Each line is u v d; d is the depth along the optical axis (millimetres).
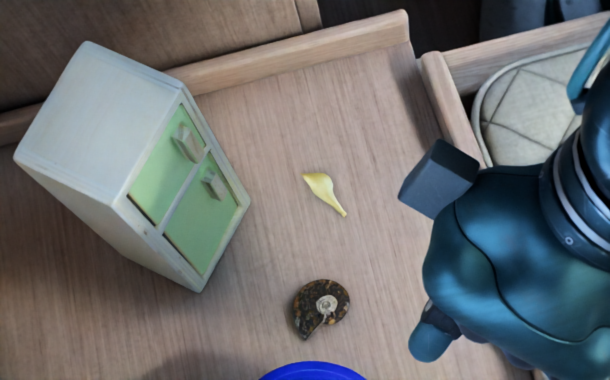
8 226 763
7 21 656
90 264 745
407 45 771
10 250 757
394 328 703
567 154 390
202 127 598
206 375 709
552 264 400
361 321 708
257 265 730
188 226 653
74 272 745
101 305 734
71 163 542
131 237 608
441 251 423
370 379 694
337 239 729
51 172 541
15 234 760
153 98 547
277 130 761
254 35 743
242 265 731
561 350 412
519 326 408
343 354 702
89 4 659
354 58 773
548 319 403
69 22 674
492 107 743
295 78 773
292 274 725
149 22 695
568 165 387
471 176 420
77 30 685
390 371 694
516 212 410
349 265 722
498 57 813
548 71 745
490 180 421
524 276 405
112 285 738
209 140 617
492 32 1500
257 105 770
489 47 817
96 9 666
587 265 399
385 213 731
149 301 731
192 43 734
